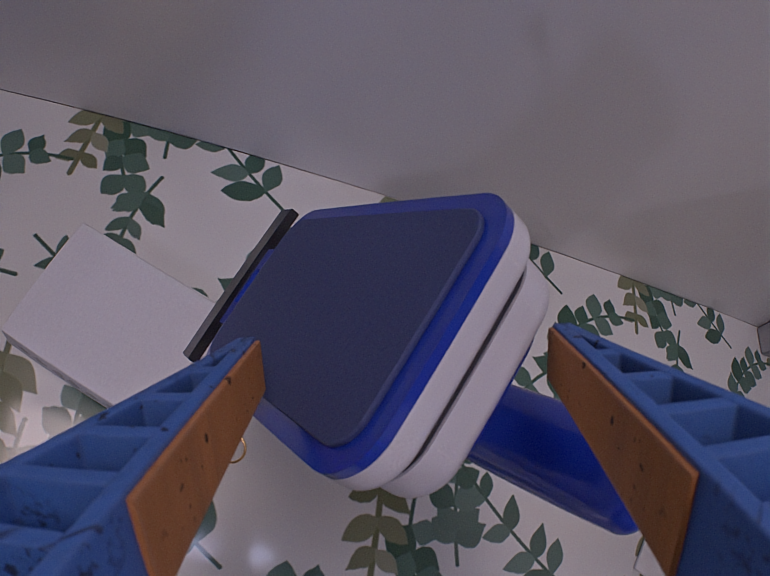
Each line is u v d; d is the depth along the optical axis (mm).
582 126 279
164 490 65
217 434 88
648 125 272
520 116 279
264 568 234
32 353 218
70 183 271
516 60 247
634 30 222
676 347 398
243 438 255
